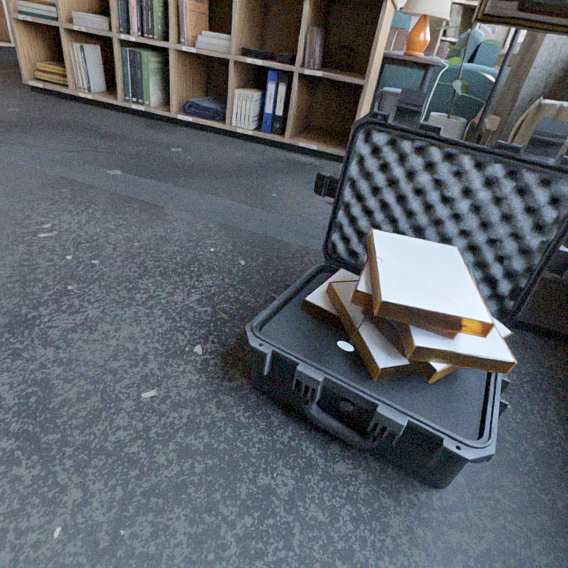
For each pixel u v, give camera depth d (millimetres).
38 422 585
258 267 1062
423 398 586
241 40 1987
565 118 794
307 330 681
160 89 2304
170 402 652
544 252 654
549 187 623
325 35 2129
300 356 602
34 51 2401
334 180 811
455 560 510
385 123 691
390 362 575
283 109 2048
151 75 2188
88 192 1307
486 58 2831
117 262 980
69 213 1162
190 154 1834
